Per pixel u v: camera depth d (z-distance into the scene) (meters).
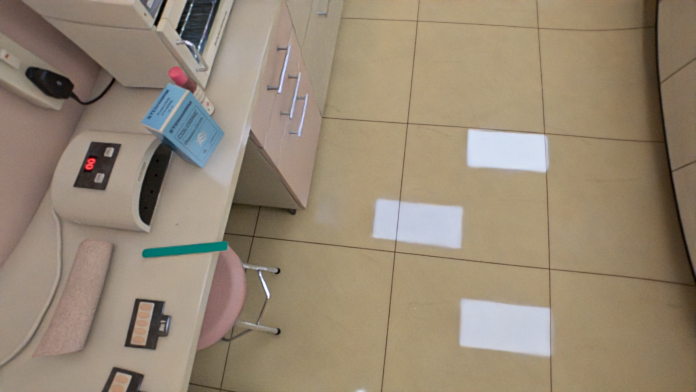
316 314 1.426
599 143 1.562
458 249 1.464
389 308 1.411
